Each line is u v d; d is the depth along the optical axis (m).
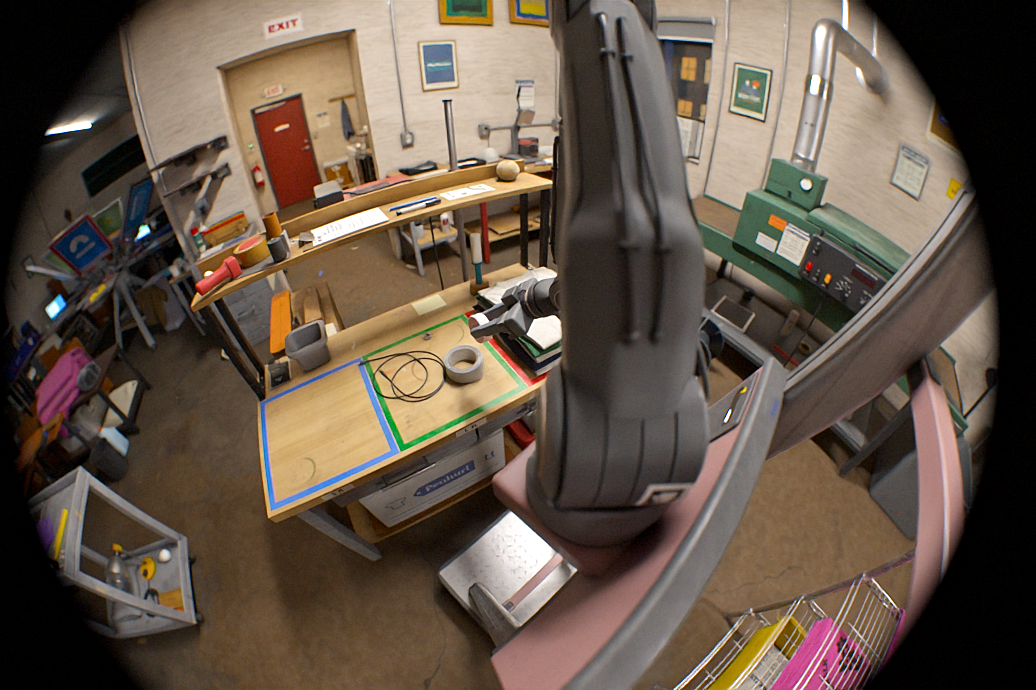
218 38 1.069
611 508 0.241
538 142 2.774
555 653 0.179
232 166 1.735
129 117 2.101
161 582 0.750
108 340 2.528
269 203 4.946
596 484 0.206
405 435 0.800
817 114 0.867
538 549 1.039
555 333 0.905
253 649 0.761
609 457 0.201
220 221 1.819
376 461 0.745
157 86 0.984
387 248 3.268
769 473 1.292
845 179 1.306
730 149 2.055
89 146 1.780
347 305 2.537
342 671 0.782
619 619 0.167
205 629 0.753
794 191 1.143
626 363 0.198
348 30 1.597
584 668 0.135
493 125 2.719
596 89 0.194
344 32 1.620
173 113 1.197
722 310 1.896
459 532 1.266
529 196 3.441
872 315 0.169
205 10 0.851
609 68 0.179
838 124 1.150
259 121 4.011
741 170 2.064
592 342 0.212
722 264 2.159
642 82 0.184
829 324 1.095
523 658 0.202
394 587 1.078
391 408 0.864
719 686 0.516
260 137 4.199
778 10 0.981
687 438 0.197
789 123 1.492
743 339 1.706
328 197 1.083
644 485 0.204
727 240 1.483
